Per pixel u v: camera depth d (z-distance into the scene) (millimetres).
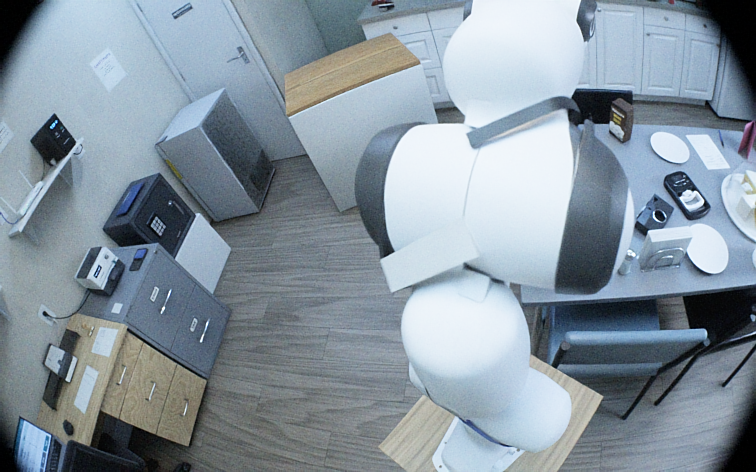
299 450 1594
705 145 962
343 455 1525
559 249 204
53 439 1109
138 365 1490
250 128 2842
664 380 1193
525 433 403
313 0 2645
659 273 811
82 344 1444
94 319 1520
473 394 272
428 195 243
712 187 865
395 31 2252
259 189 2756
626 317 1023
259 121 2771
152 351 1588
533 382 430
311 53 2783
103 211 1921
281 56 2373
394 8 2162
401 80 1856
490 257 234
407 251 271
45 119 1421
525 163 211
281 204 2717
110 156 1951
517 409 413
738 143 897
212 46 2217
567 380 740
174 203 2064
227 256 2568
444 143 245
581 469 1144
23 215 1190
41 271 1461
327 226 2418
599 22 1779
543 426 394
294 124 1919
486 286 250
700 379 1100
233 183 2507
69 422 1137
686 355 682
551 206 201
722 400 980
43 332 1433
